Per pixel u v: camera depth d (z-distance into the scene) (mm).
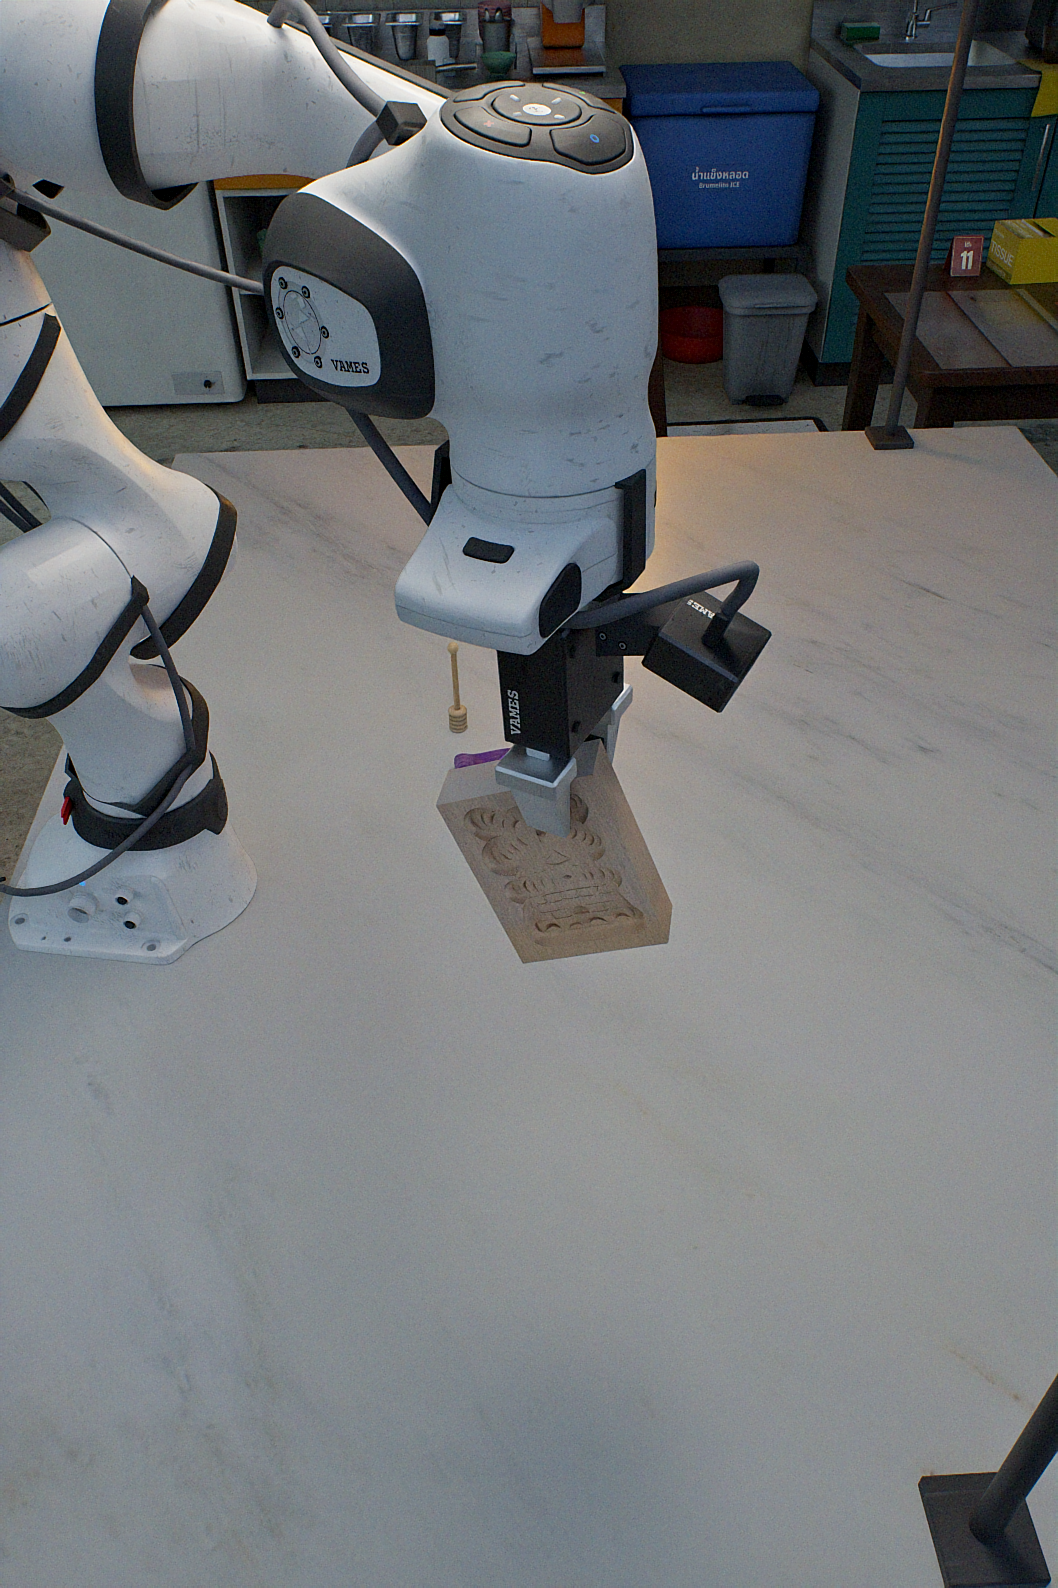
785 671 1406
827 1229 881
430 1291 849
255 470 1812
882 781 1256
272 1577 718
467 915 1121
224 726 1341
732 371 3699
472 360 457
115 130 571
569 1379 803
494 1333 827
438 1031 1020
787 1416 783
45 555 865
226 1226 889
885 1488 750
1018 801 1230
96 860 1049
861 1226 882
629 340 455
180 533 924
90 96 565
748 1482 754
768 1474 757
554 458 476
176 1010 1041
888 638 1454
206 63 577
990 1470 757
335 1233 883
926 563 1584
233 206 3534
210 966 1078
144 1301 847
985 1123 946
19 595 843
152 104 578
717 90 3426
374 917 1120
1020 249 2356
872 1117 952
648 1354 814
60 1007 1045
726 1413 785
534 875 675
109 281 3496
